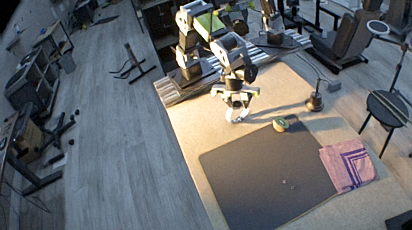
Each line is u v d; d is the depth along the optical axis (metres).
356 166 0.669
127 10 4.580
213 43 0.635
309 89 0.922
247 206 0.658
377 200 0.587
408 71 1.961
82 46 3.739
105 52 3.221
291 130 0.802
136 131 1.975
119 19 4.237
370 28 1.312
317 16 2.523
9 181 1.611
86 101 2.446
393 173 1.337
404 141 1.468
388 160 1.407
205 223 1.383
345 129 0.769
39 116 2.273
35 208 1.600
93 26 4.466
